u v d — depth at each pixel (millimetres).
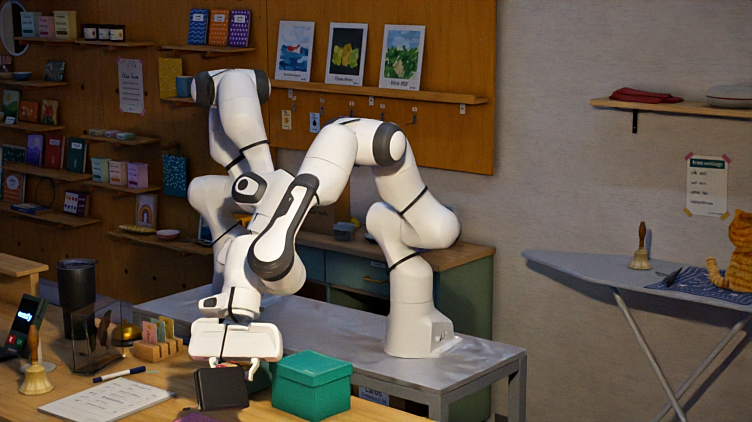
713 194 4050
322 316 3357
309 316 3358
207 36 5503
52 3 6247
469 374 2874
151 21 5747
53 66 6290
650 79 4134
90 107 6180
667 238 4193
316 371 2592
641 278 3908
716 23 3945
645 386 4350
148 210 5967
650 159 4185
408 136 4816
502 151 4593
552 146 4441
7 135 6733
